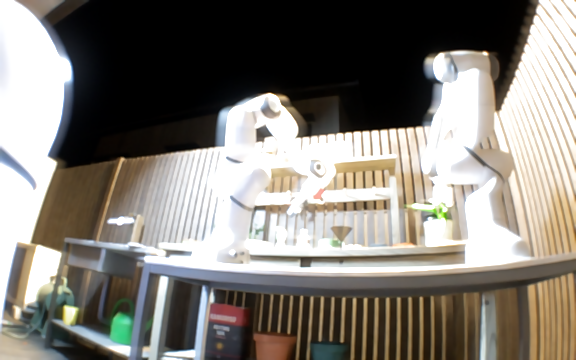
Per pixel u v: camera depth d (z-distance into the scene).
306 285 0.648
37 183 0.473
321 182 1.421
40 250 2.081
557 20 0.795
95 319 1.985
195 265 0.752
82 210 2.586
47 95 0.439
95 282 2.135
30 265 1.988
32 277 1.953
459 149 0.792
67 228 2.570
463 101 0.776
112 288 2.053
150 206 2.296
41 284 1.880
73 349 1.593
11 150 0.355
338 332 1.468
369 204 1.747
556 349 0.843
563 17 0.760
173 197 2.256
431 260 0.979
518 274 0.506
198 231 2.040
